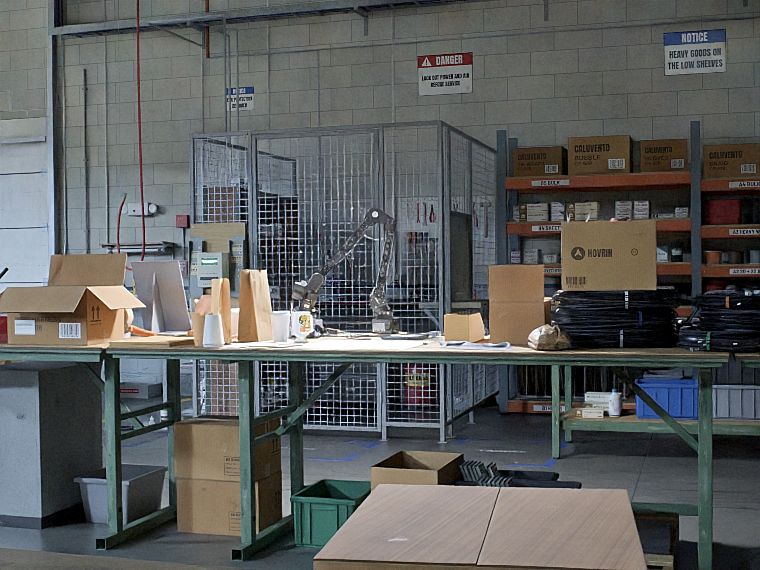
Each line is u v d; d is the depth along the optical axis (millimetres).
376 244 7347
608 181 8286
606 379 8796
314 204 9714
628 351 3806
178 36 9383
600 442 7153
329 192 9668
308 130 7479
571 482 4272
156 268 5085
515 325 4199
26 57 10605
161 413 7902
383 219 4812
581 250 3982
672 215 8177
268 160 9821
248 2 9869
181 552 4471
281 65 9783
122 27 9964
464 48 9266
